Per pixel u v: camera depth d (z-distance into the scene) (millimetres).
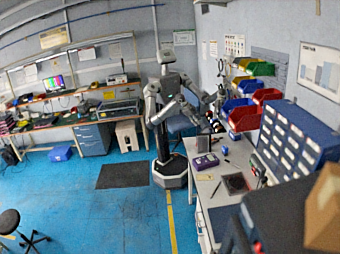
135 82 2741
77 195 2199
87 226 1772
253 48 1175
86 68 2877
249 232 421
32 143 3341
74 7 2330
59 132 3427
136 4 2444
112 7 2425
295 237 318
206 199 988
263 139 952
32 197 2132
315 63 626
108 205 2049
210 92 2537
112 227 1769
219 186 1062
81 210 1976
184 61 2979
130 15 2525
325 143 513
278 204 415
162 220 1829
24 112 2932
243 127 1176
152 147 3075
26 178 2502
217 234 767
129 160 2814
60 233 1659
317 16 526
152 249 1528
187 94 2783
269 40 959
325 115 625
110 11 2418
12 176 2541
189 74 3098
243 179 1078
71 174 2586
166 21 2625
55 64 2760
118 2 2395
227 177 1114
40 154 3138
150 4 2464
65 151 2898
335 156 529
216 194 1010
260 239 355
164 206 1998
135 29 2649
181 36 2759
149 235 1672
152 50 2847
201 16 2282
